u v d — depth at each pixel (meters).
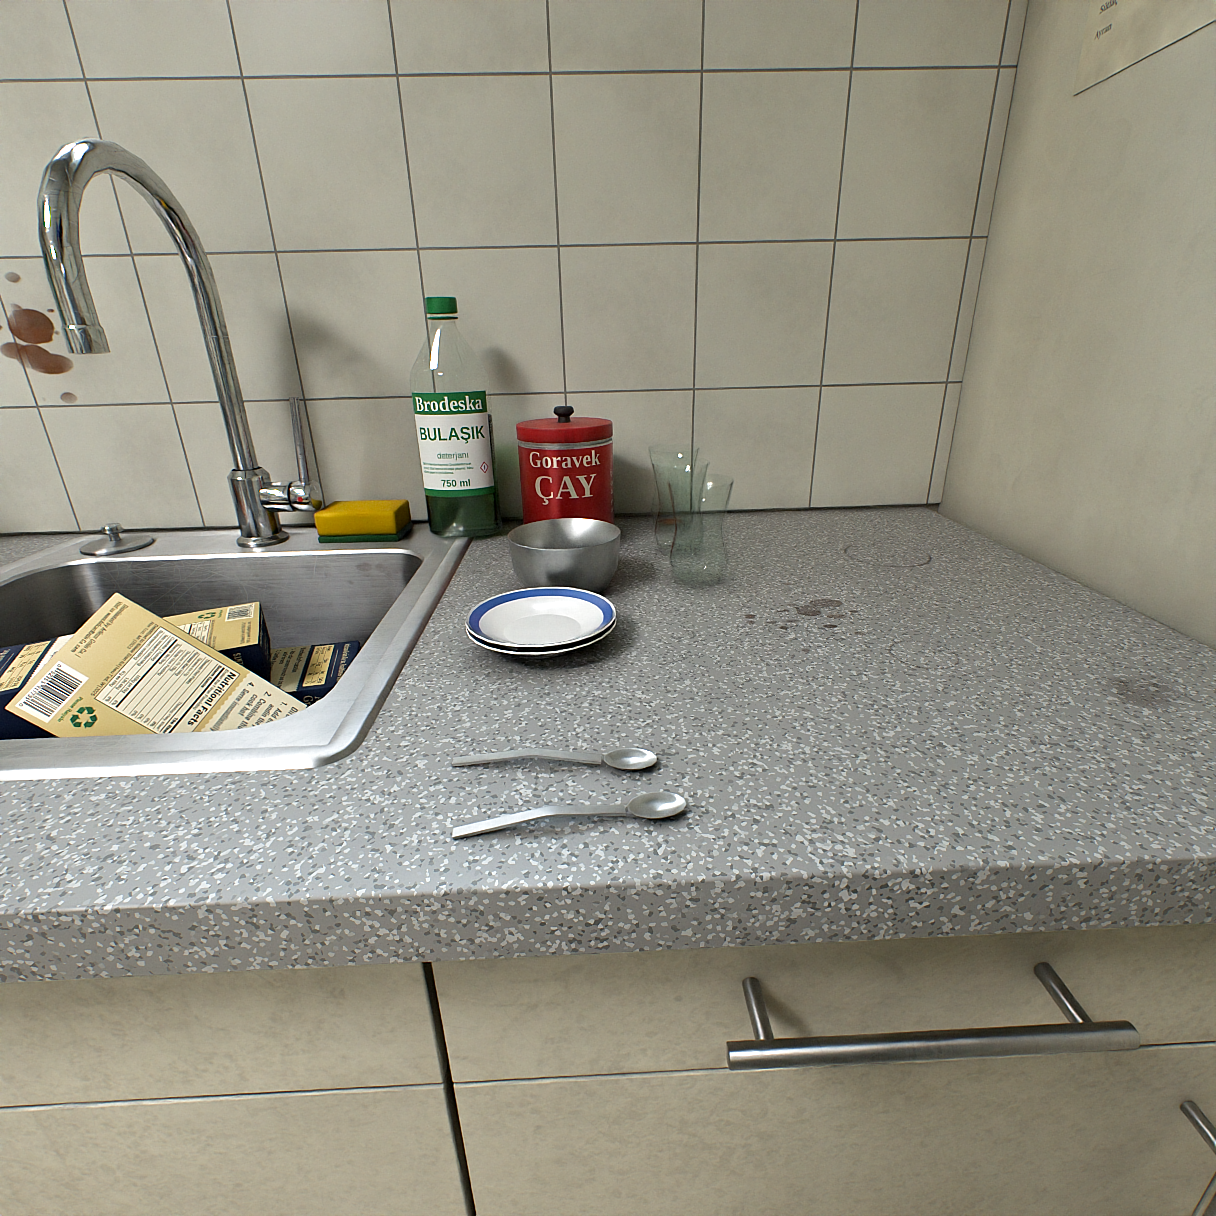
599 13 0.630
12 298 0.703
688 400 0.770
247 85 0.641
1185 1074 0.398
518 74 0.645
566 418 0.679
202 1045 0.356
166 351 0.728
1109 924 0.290
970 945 0.348
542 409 0.767
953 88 0.663
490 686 0.427
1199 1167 0.437
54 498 0.785
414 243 0.697
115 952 0.274
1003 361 0.697
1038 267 0.639
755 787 0.326
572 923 0.278
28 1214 0.408
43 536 0.798
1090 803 0.309
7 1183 0.395
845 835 0.293
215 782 0.340
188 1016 0.347
